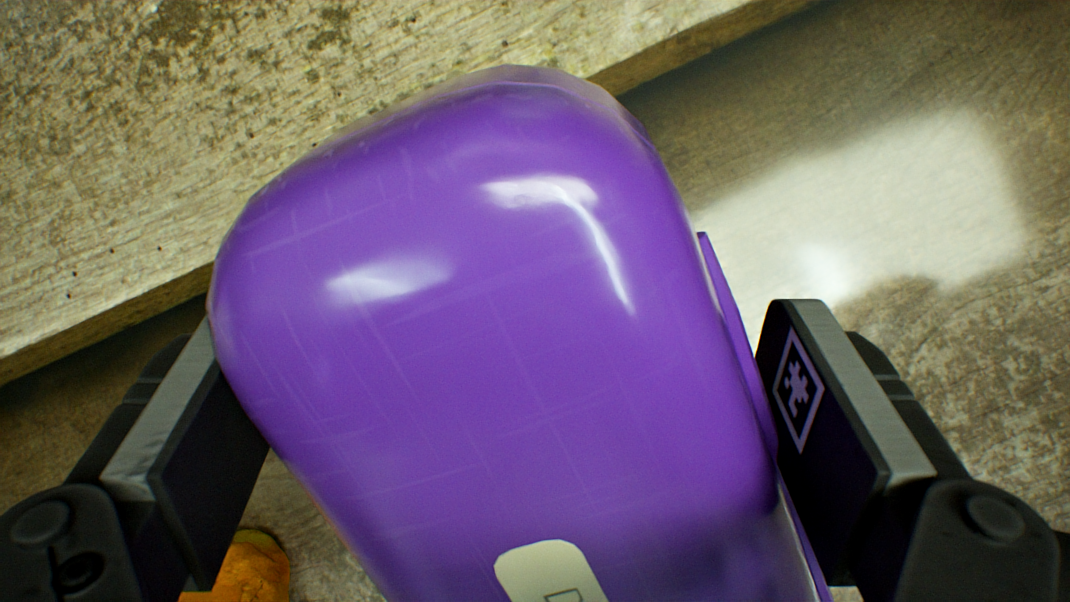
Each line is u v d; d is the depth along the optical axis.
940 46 0.198
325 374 0.080
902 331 0.198
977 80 0.197
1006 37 0.197
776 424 0.104
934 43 0.199
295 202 0.075
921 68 0.199
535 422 0.081
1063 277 0.194
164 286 0.219
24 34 0.225
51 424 0.222
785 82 0.202
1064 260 0.194
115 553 0.065
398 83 0.213
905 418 0.087
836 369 0.089
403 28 0.213
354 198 0.073
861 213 0.200
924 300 0.198
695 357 0.080
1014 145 0.196
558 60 0.209
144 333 0.220
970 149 0.197
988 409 0.196
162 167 0.220
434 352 0.077
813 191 0.201
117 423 0.086
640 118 0.206
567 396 0.079
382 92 0.214
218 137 0.219
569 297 0.074
